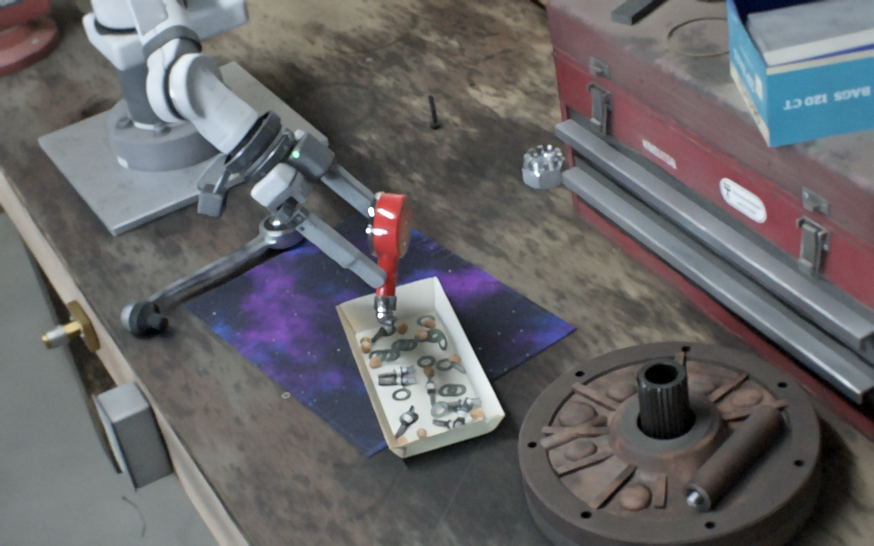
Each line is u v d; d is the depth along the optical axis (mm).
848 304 1322
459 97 2017
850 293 1310
